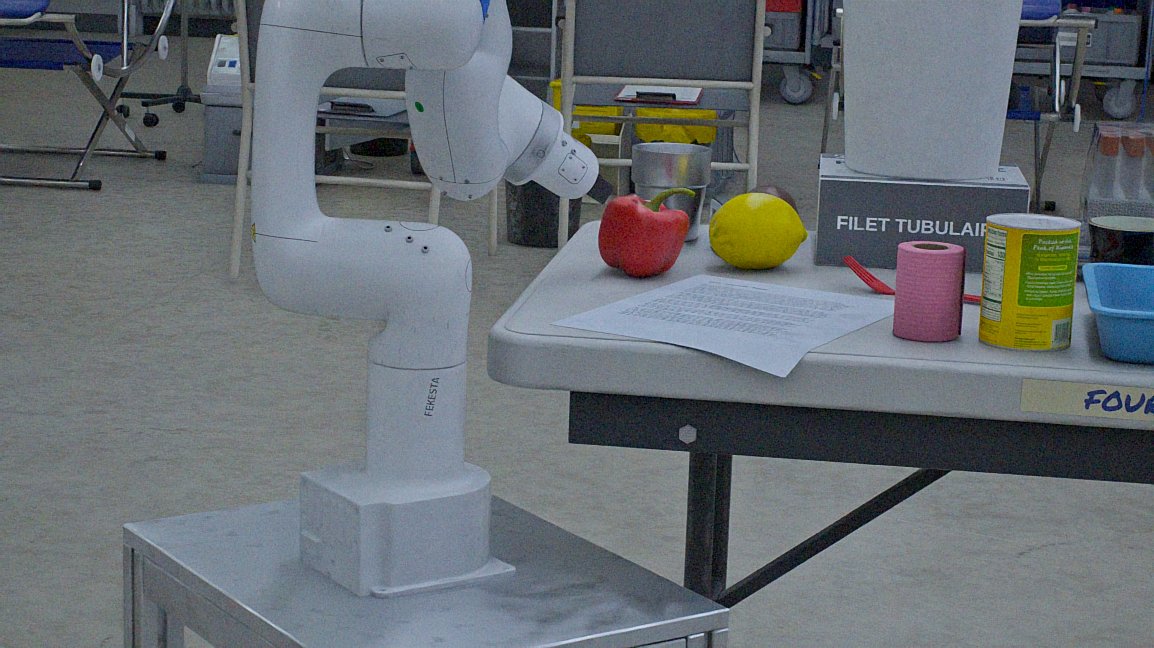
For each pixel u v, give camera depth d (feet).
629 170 24.086
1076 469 6.017
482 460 13.838
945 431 6.047
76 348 16.405
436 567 5.913
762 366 5.918
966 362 5.933
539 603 5.837
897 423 6.062
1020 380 5.878
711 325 6.249
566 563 6.166
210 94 23.938
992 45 7.101
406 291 5.828
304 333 17.143
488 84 6.230
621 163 20.348
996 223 6.059
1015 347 6.072
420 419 5.898
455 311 5.877
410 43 5.777
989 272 6.102
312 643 5.496
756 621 11.144
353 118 18.841
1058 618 11.339
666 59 20.224
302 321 17.557
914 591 11.675
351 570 5.864
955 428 6.042
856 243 7.181
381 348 5.896
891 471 13.904
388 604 5.791
